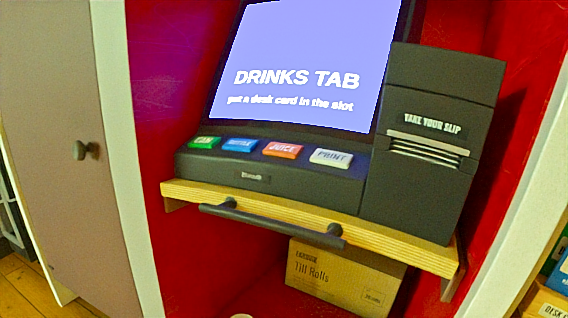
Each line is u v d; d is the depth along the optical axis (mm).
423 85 161
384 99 183
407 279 781
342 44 238
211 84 343
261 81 291
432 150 190
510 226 144
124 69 240
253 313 640
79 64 263
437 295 317
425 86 160
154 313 495
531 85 123
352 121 254
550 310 192
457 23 372
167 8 227
